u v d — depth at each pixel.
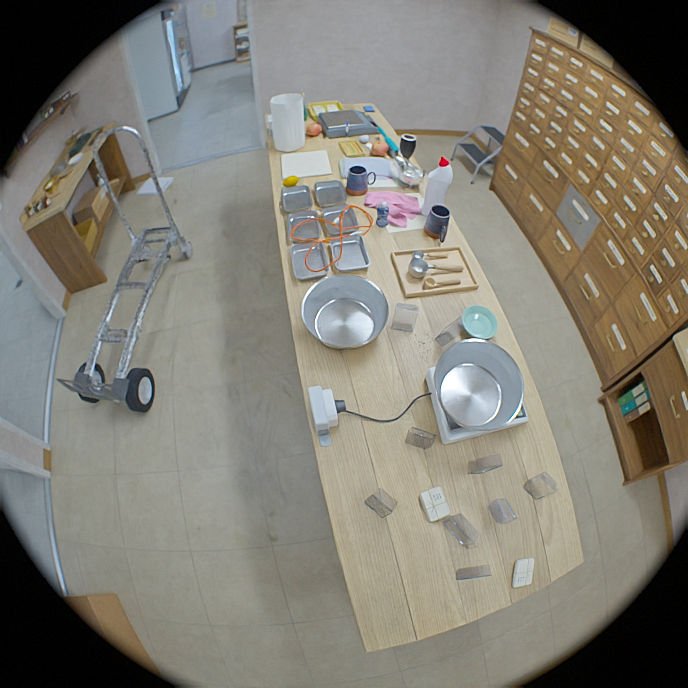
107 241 2.491
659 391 1.302
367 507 0.843
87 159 1.782
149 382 1.786
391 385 1.010
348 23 2.030
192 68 4.795
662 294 1.269
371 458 0.908
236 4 3.899
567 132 1.637
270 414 1.836
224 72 4.746
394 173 1.503
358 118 1.664
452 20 2.027
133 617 1.158
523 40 1.834
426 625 0.669
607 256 1.670
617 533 1.425
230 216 2.573
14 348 1.946
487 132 2.640
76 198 2.246
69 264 1.960
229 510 1.573
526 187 2.307
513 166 2.378
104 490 1.538
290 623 1.285
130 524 1.464
